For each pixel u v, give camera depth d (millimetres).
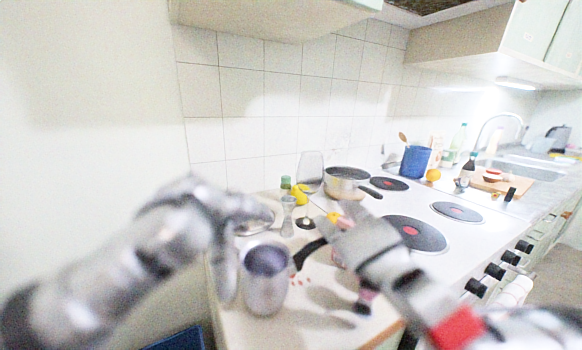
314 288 410
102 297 143
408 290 206
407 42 940
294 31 559
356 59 837
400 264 225
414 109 1129
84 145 534
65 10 445
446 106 1270
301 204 716
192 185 207
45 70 460
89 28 470
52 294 134
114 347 766
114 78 518
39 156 501
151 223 161
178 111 608
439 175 970
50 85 471
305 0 384
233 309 364
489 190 918
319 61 762
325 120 866
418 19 800
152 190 647
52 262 586
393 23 849
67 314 132
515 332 185
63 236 578
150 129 590
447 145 1443
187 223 168
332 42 761
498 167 1494
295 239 553
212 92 628
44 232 555
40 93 468
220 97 643
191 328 858
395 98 1026
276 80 709
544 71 1011
